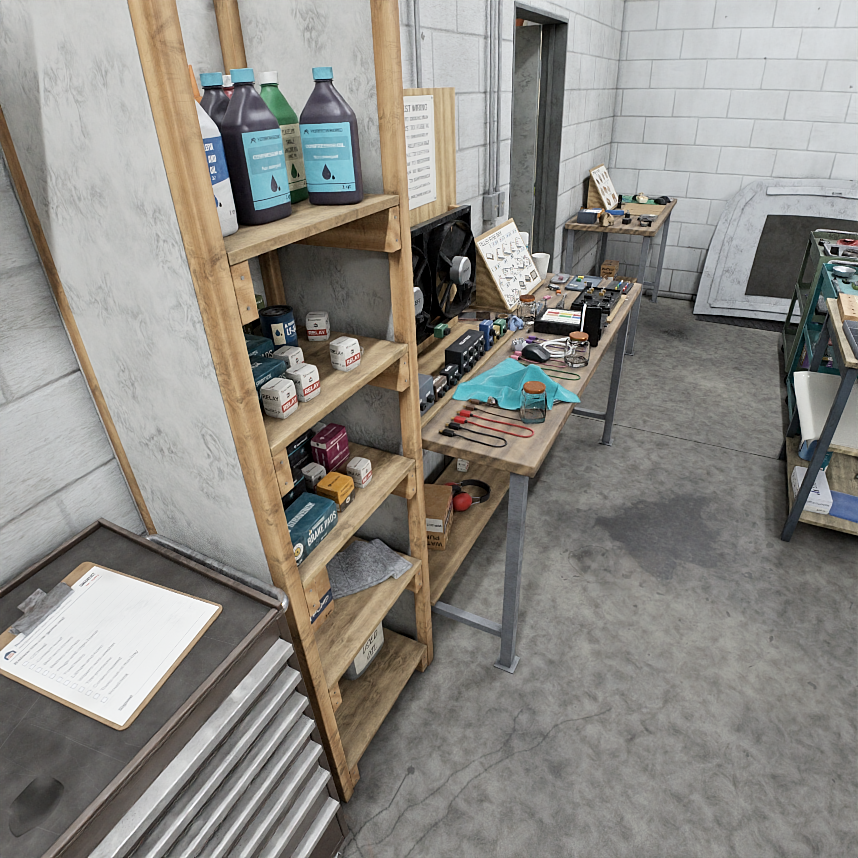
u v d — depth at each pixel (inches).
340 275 50.44
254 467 34.86
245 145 32.10
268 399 38.26
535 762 62.74
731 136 161.89
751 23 145.92
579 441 119.25
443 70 75.56
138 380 36.39
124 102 25.19
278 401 37.99
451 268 71.19
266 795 37.56
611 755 62.94
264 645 33.73
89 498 42.57
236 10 41.93
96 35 23.99
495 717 67.72
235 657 31.43
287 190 35.97
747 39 148.20
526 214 140.60
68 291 35.27
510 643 70.64
